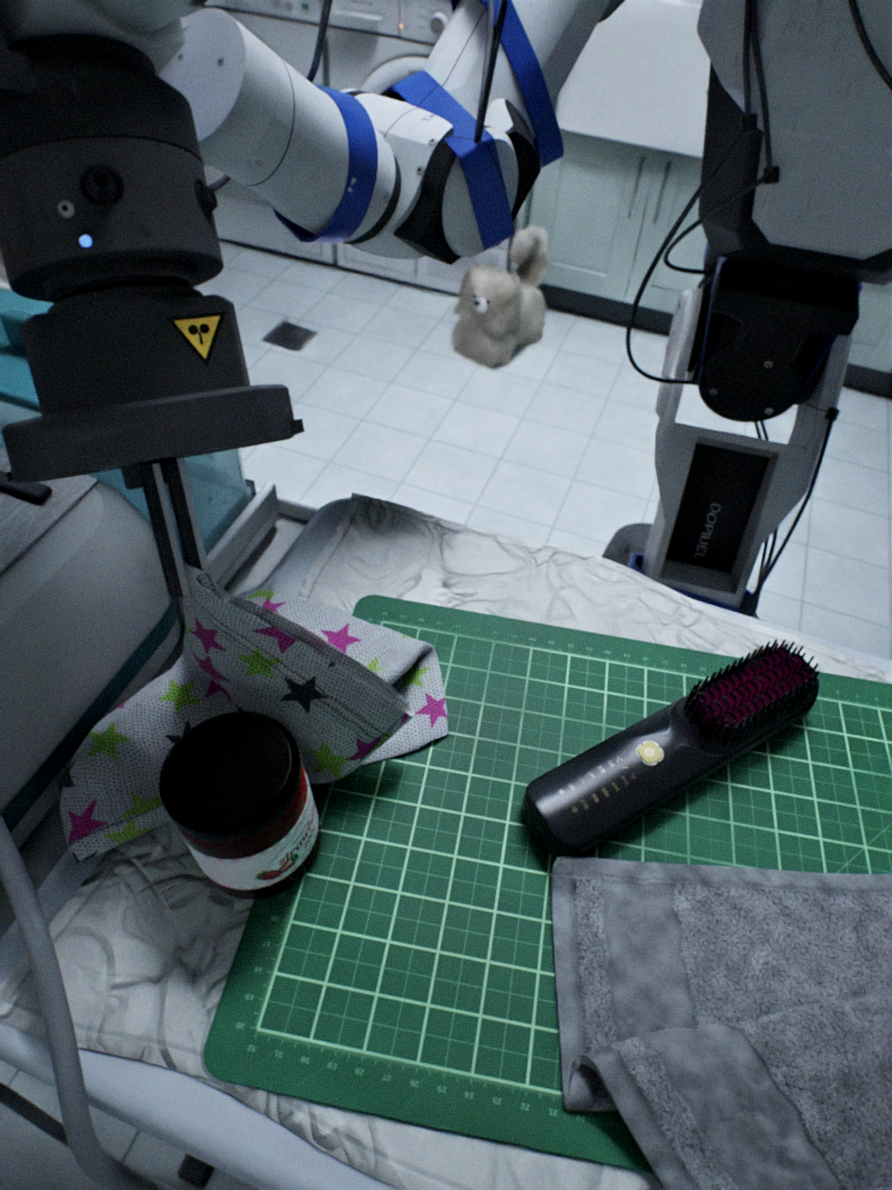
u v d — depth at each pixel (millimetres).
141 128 303
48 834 469
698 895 421
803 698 484
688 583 867
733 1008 384
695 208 2257
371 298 2635
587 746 483
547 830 422
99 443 323
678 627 554
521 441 2165
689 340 812
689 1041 357
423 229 494
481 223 515
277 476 2005
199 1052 363
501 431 2189
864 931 413
